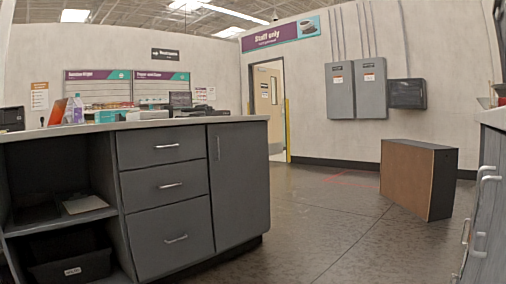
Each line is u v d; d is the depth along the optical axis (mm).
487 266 267
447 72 3091
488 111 415
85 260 1073
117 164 1165
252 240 1857
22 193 1197
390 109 3824
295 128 5152
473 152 2951
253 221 1750
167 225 1294
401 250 1583
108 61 3863
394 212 2290
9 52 2592
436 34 3095
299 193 3179
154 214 1239
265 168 1805
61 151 1393
